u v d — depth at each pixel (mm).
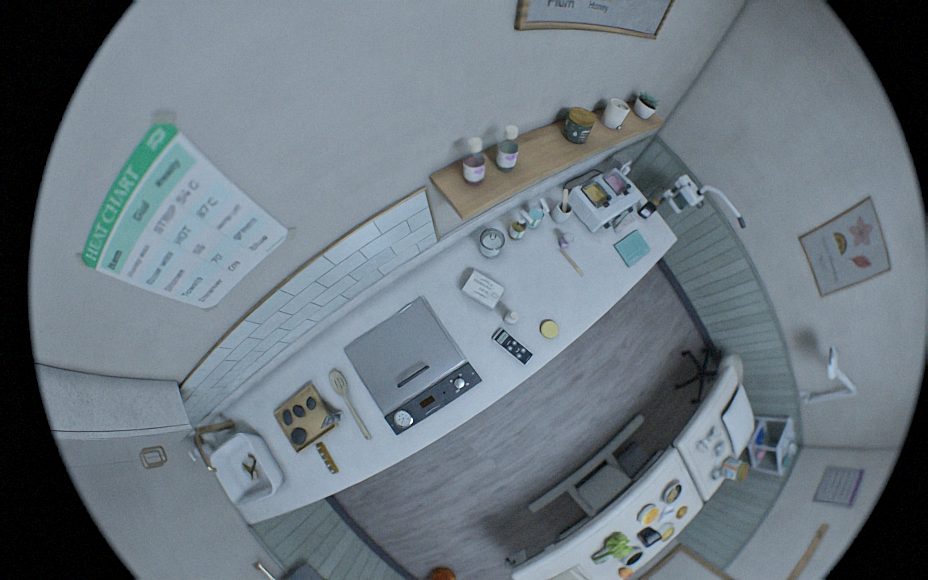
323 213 447
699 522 1097
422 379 841
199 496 402
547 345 909
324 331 873
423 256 906
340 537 1032
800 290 738
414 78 311
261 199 309
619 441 1512
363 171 429
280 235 402
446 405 837
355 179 433
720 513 991
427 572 1185
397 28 212
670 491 813
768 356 1113
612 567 708
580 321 938
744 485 1019
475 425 1591
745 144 743
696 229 1413
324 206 434
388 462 763
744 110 621
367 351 854
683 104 947
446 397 830
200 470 518
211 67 93
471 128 501
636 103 673
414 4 186
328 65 208
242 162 232
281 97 202
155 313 227
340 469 736
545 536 1339
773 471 823
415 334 880
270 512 612
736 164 873
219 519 411
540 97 512
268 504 625
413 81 315
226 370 561
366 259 692
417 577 1157
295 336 756
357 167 410
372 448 774
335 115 288
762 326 1125
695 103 872
